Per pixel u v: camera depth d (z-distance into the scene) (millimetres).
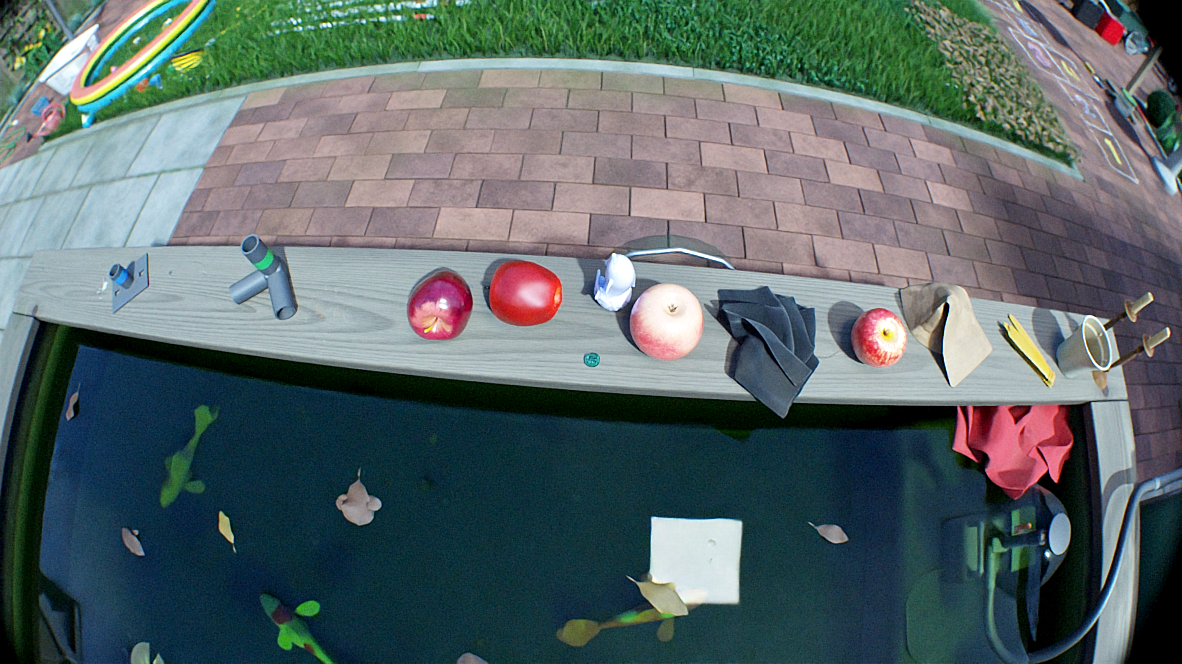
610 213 1362
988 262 1293
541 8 1730
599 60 1649
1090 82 1952
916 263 1288
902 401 566
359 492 610
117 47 2055
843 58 1622
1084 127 1684
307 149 1519
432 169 1446
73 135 1807
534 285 556
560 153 1459
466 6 1768
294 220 1392
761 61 1611
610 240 1325
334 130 1551
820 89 1602
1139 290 1239
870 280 1265
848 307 617
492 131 1506
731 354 595
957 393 560
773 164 1436
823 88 1606
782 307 592
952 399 557
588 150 1459
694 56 1636
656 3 1755
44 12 2254
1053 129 1529
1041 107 1598
